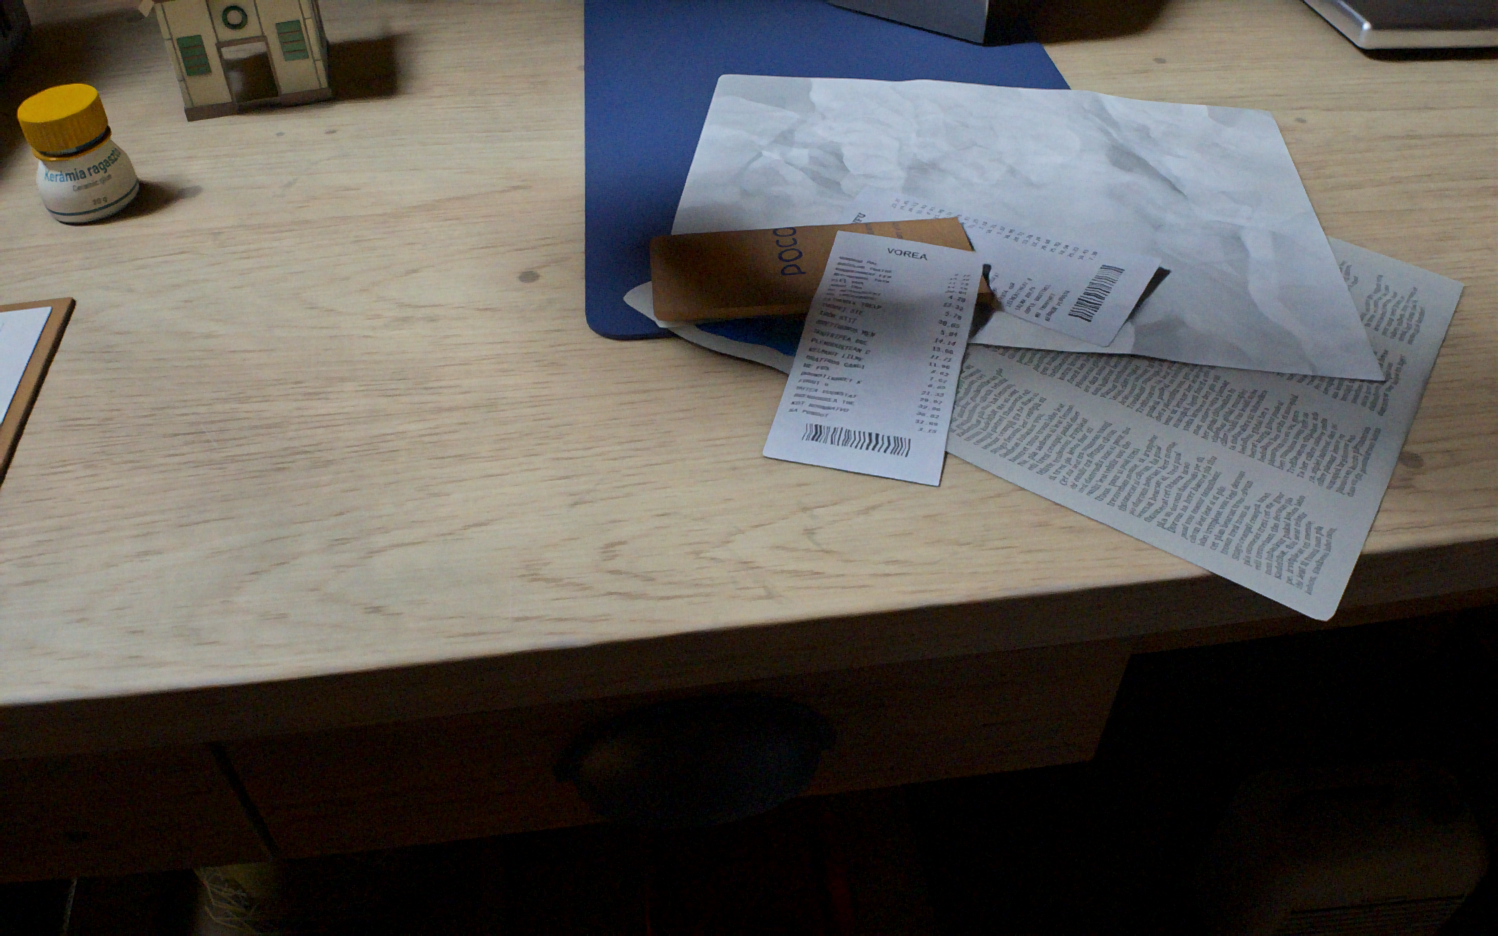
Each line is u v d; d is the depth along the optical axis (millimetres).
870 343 443
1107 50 639
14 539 381
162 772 398
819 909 973
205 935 958
